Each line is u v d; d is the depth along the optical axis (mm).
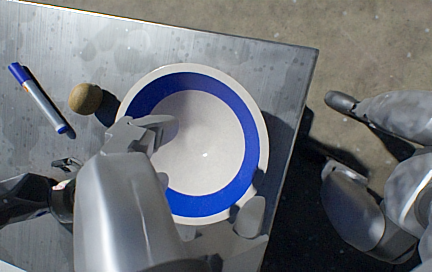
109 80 410
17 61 448
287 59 341
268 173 370
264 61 348
